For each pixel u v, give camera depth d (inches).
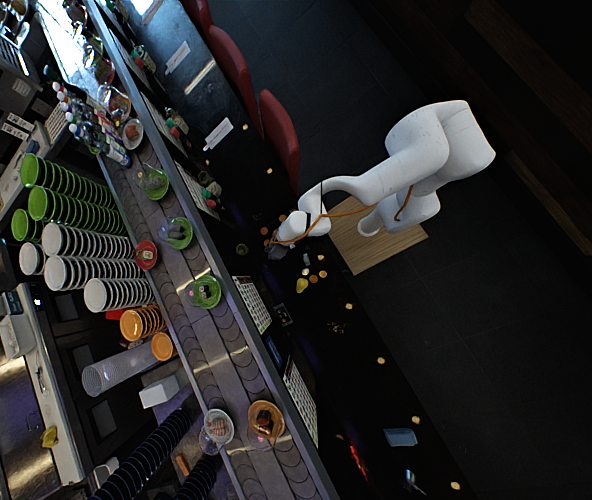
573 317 41.67
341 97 56.88
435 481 27.72
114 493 21.95
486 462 47.04
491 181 45.84
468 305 47.71
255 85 66.21
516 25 31.45
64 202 25.75
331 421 32.55
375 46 53.63
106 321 67.60
